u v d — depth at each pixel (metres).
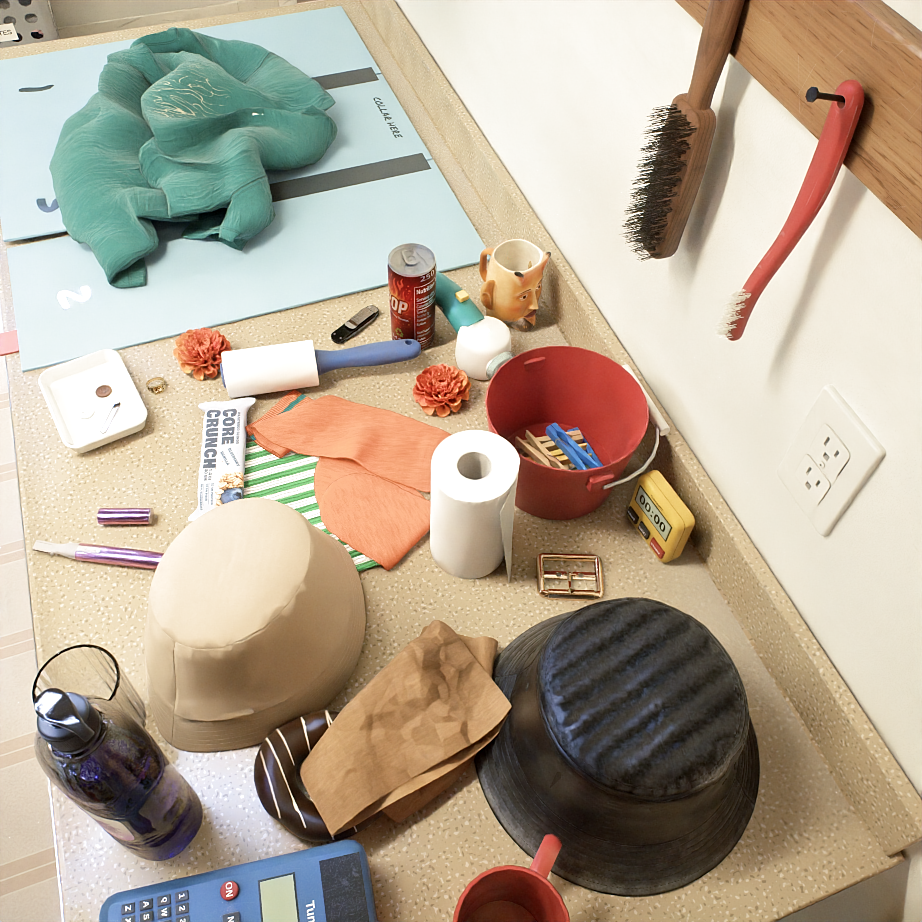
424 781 0.715
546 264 1.058
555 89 0.954
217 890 0.637
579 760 0.642
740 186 0.694
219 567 0.699
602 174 0.905
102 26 3.058
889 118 0.515
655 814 0.651
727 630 0.837
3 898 1.484
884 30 0.502
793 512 0.747
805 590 0.761
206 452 0.916
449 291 1.008
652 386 0.928
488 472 0.791
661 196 0.715
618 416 0.917
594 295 1.002
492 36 1.076
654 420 0.876
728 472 0.829
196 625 0.676
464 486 0.759
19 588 1.827
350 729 0.718
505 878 0.637
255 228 1.104
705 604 0.853
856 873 0.712
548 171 1.028
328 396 0.976
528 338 1.058
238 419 0.945
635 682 0.676
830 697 0.734
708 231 0.753
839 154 0.546
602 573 0.864
